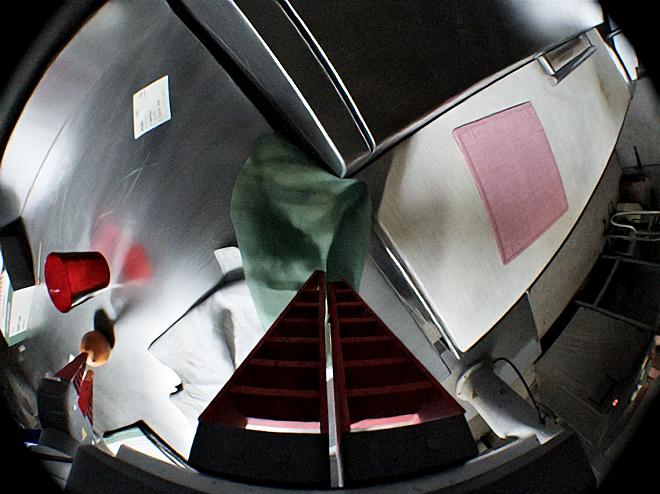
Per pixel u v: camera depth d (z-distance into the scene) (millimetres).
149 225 241
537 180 260
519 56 177
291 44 127
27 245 220
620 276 1092
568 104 253
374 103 167
